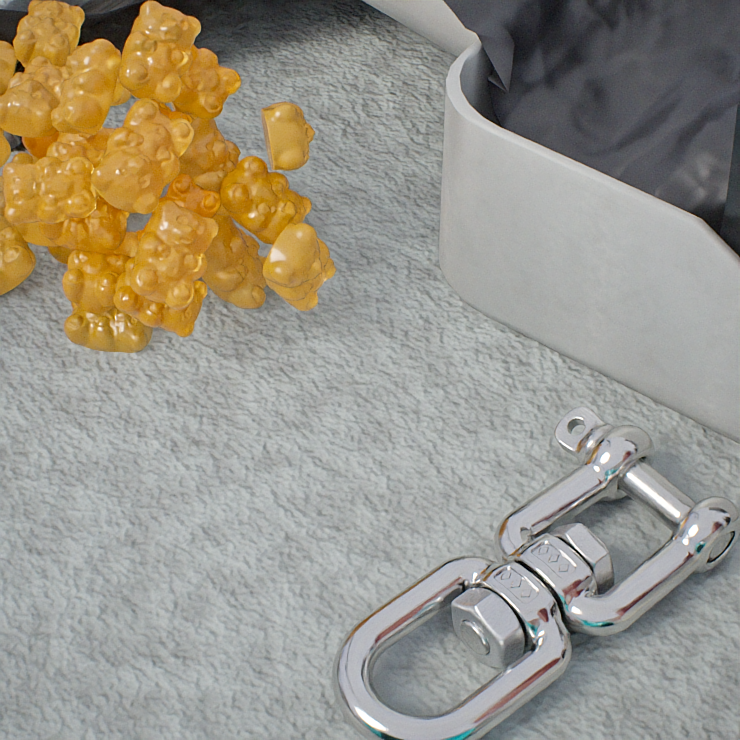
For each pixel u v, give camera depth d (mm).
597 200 373
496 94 406
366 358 414
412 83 485
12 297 427
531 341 418
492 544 377
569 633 348
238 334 419
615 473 373
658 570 356
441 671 355
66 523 380
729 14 423
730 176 354
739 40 416
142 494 386
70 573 371
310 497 385
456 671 355
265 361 413
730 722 346
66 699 349
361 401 405
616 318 392
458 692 351
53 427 399
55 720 346
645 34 424
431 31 436
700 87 410
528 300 407
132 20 505
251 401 404
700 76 412
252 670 355
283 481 388
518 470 391
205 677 353
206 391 406
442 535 378
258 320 422
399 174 458
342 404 404
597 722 346
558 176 376
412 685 352
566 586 351
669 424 400
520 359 414
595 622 349
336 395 406
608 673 354
